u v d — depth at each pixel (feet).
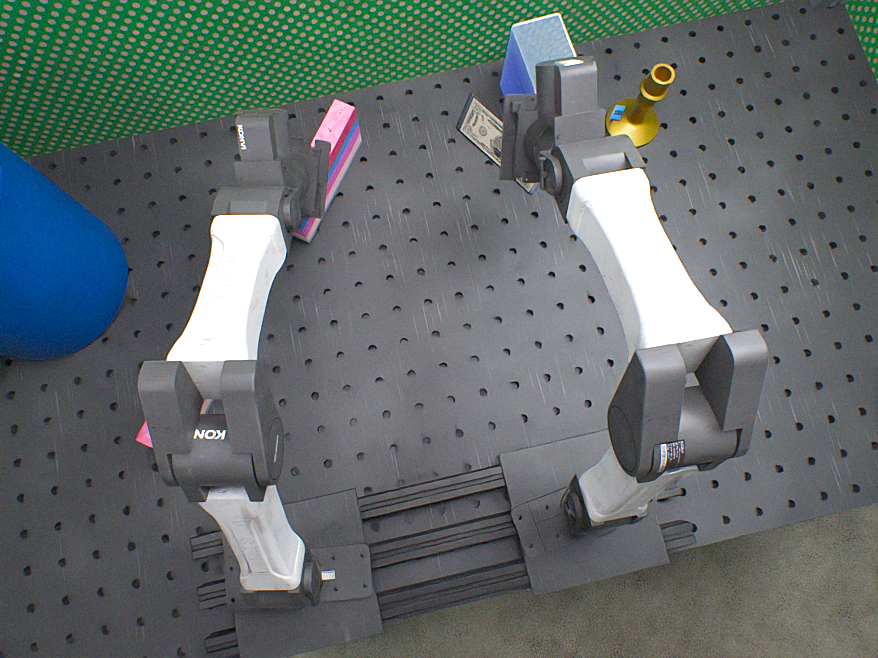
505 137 2.280
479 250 3.017
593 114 1.820
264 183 2.044
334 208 3.063
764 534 5.188
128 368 2.904
